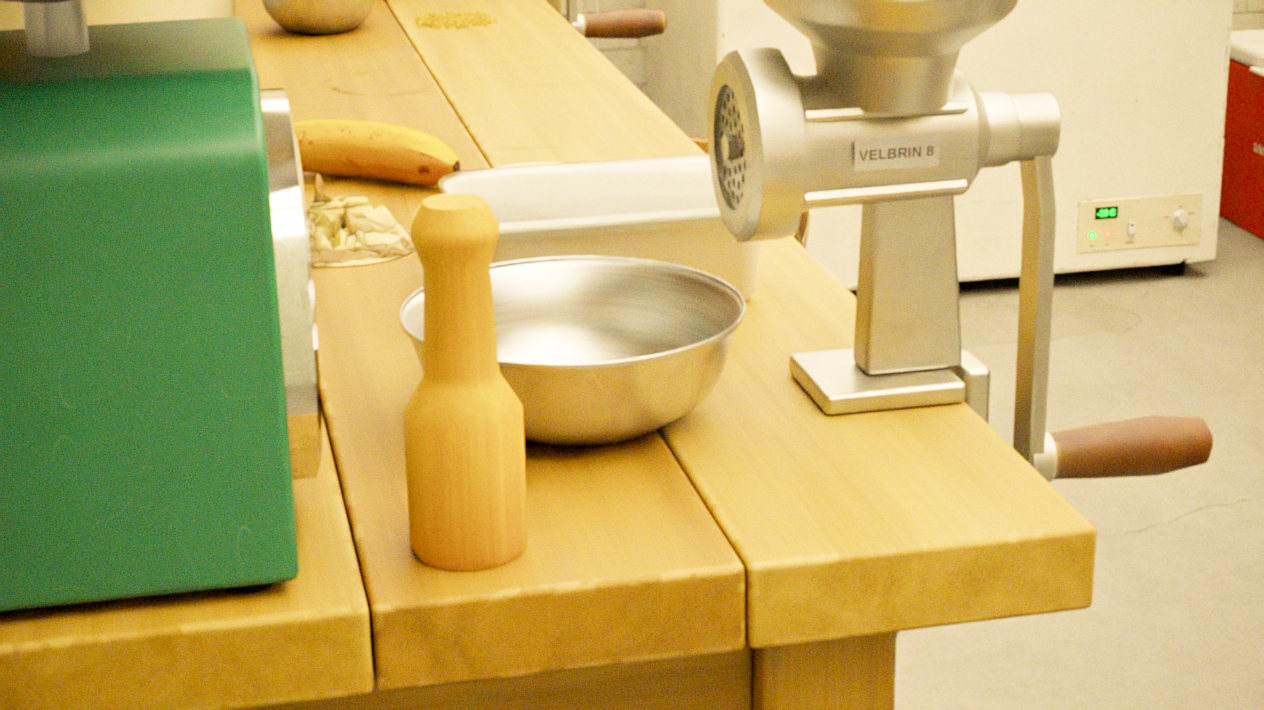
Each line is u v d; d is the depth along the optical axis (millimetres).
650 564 860
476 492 844
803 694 916
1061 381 3587
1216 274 4132
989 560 880
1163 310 3930
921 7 906
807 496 922
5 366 785
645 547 875
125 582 818
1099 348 3739
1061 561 887
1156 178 4007
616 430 952
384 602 831
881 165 973
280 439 816
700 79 3885
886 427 996
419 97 1675
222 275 793
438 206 822
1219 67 3962
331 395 1049
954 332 1031
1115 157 3975
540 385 932
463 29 1937
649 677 915
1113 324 3860
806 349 1101
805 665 912
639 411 947
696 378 960
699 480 941
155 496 811
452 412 836
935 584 878
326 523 903
